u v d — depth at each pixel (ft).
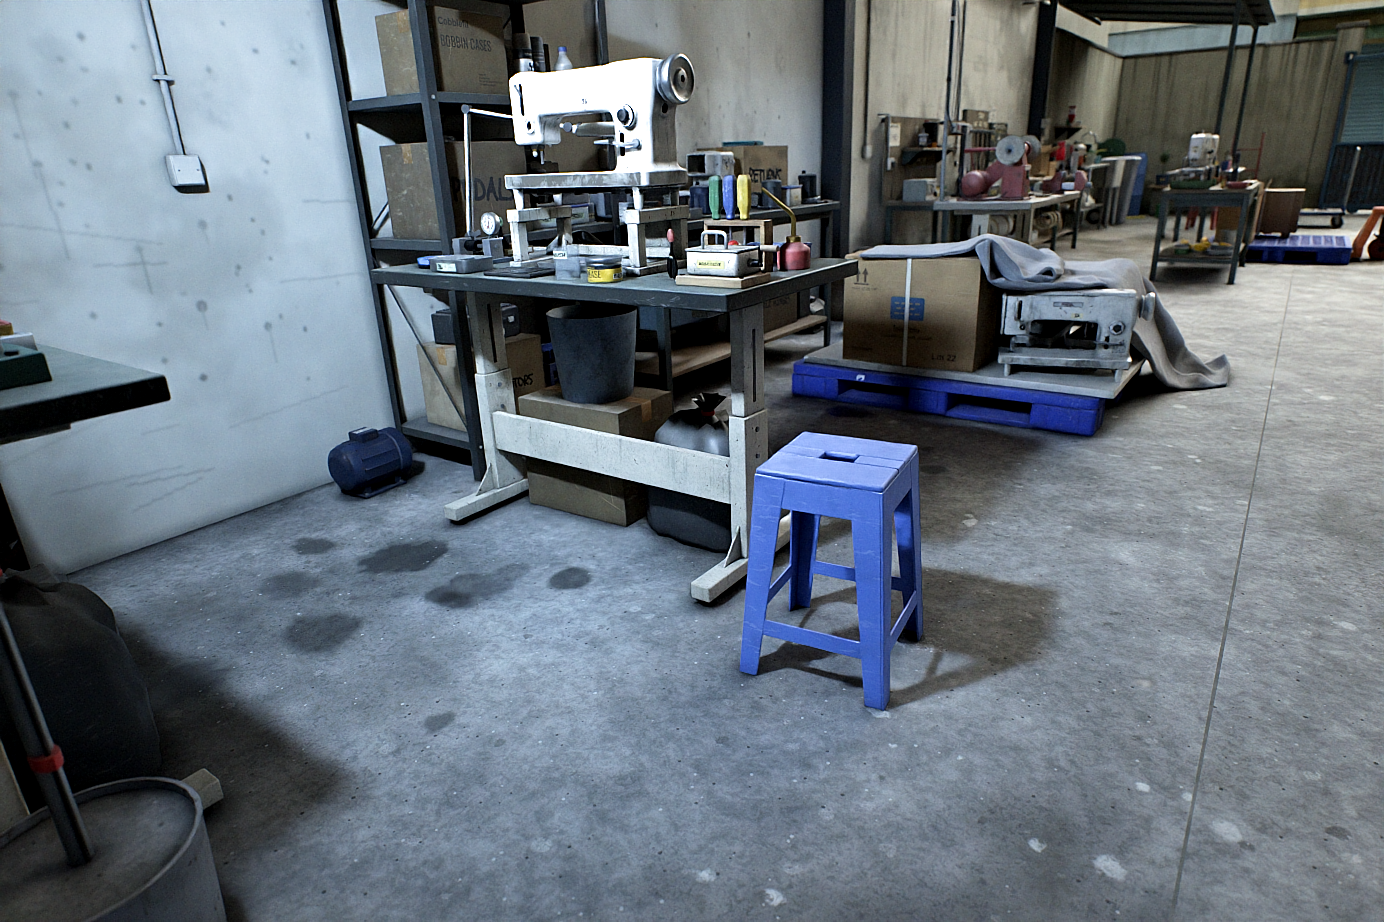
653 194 12.387
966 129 15.278
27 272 6.970
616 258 6.013
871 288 11.379
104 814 3.785
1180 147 41.257
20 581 4.635
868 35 18.620
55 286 7.145
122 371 3.792
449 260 6.934
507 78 8.967
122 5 7.193
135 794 3.908
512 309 9.937
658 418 8.262
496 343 8.269
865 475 5.074
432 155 8.256
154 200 7.648
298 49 8.476
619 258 6.042
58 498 7.430
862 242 20.277
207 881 3.711
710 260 5.632
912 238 22.867
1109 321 10.138
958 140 24.491
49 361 4.073
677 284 5.802
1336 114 37.434
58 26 6.859
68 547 7.559
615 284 5.964
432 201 8.687
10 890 3.393
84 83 7.068
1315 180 38.562
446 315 9.546
